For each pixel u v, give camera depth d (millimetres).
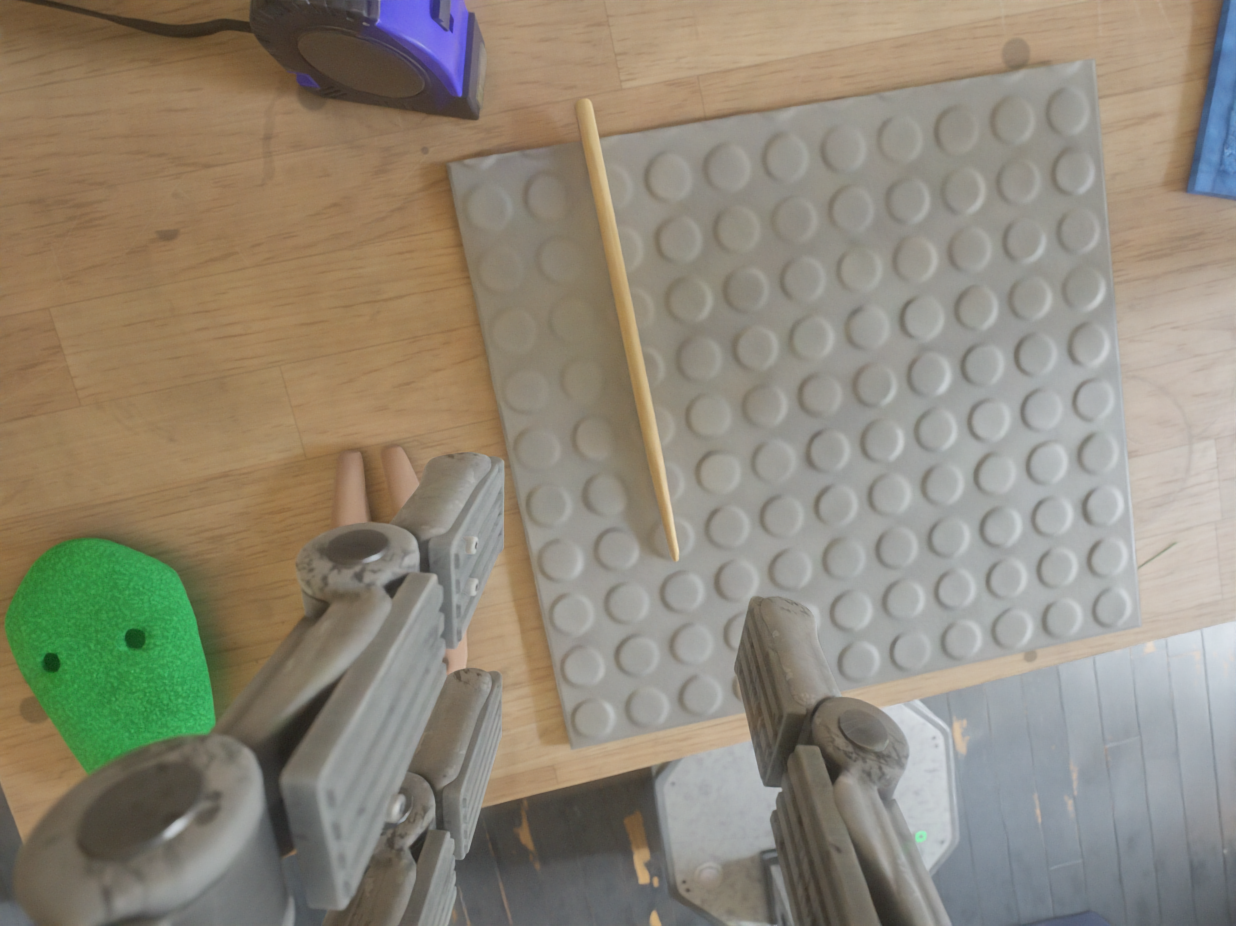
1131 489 288
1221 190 271
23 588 243
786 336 263
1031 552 283
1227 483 292
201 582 260
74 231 241
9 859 1120
